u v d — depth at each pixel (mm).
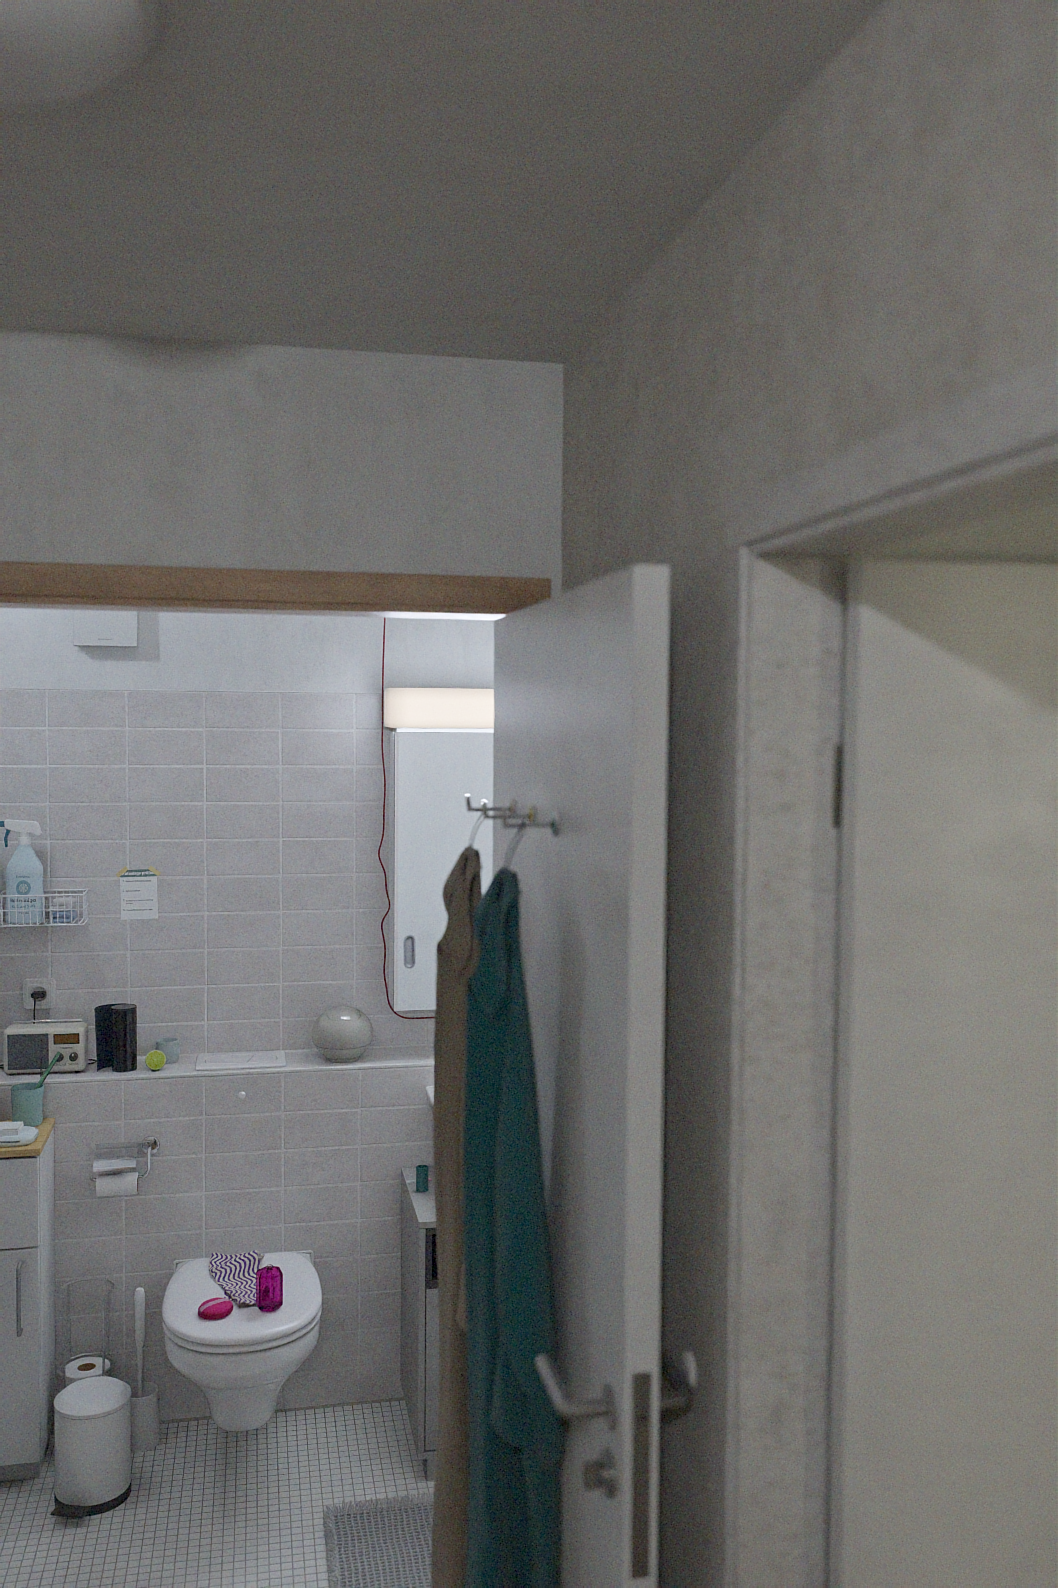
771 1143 1494
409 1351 3467
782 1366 1512
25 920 3536
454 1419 2138
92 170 1530
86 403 2189
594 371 2127
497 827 2309
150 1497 3236
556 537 2355
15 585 2173
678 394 1709
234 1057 3674
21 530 2180
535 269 1849
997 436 959
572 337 2177
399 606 2307
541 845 1956
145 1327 3548
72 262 1842
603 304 2003
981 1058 1485
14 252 1806
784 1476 1520
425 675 3792
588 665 1678
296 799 3738
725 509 1541
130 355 2198
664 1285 1782
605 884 1601
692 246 1654
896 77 1133
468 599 2320
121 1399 3206
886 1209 1476
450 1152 2151
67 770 3613
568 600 1783
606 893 1597
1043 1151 1504
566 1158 1807
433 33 1216
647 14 1181
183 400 2218
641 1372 1530
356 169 1518
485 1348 1845
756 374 1446
